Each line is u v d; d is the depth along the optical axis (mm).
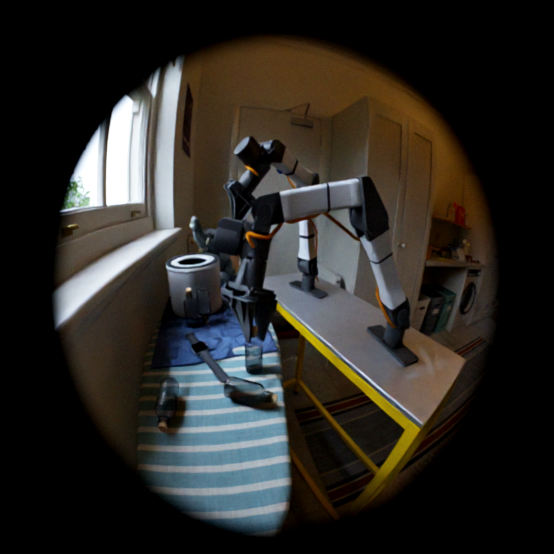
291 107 1576
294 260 2055
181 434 296
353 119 1385
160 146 855
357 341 626
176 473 231
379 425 1227
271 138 1648
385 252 479
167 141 857
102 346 332
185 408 347
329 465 998
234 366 469
